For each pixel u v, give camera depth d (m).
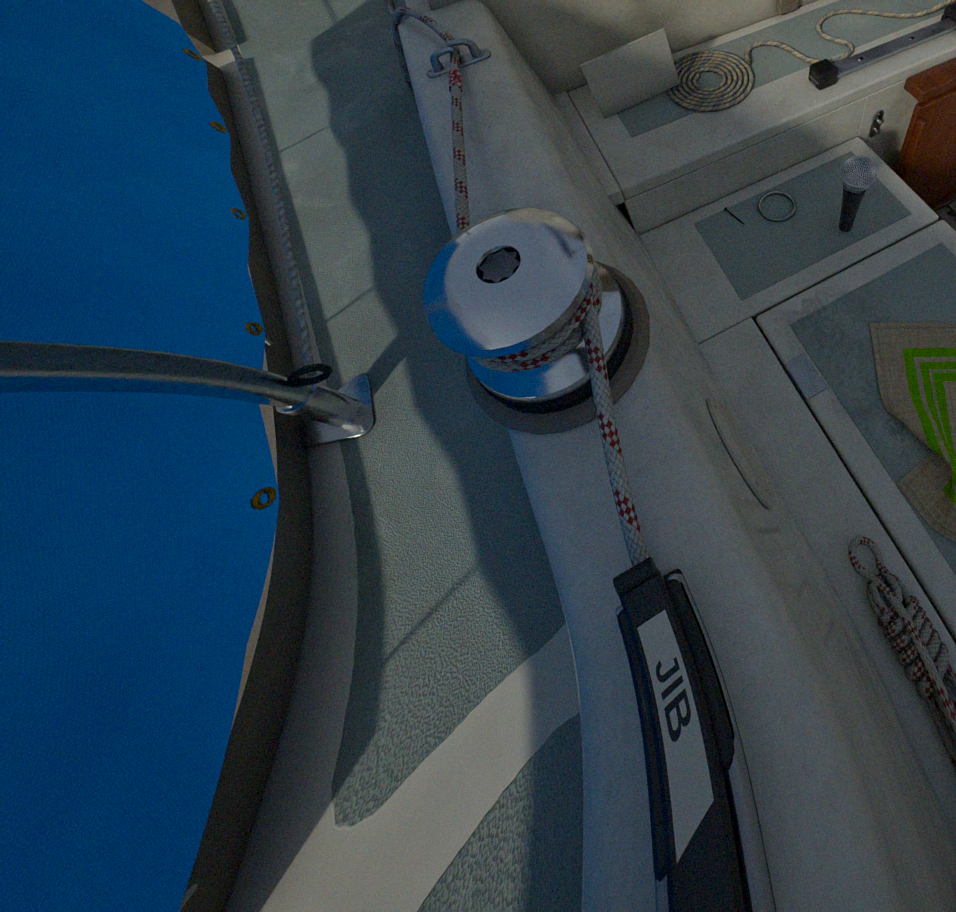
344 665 0.491
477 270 0.337
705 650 0.284
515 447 0.394
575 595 0.333
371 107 0.922
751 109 0.919
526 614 0.484
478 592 0.497
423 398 0.612
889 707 0.512
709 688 0.275
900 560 0.621
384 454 0.579
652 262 0.874
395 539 0.531
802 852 0.283
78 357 0.423
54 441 0.434
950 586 0.603
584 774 0.303
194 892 0.444
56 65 0.676
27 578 0.396
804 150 0.994
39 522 0.410
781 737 0.295
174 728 0.405
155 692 0.403
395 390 0.620
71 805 0.378
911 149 1.063
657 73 0.908
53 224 0.520
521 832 0.432
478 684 0.466
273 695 0.481
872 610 0.593
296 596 0.510
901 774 0.420
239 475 0.483
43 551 0.404
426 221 0.762
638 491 0.369
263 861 0.459
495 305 0.320
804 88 0.945
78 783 0.380
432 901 0.432
